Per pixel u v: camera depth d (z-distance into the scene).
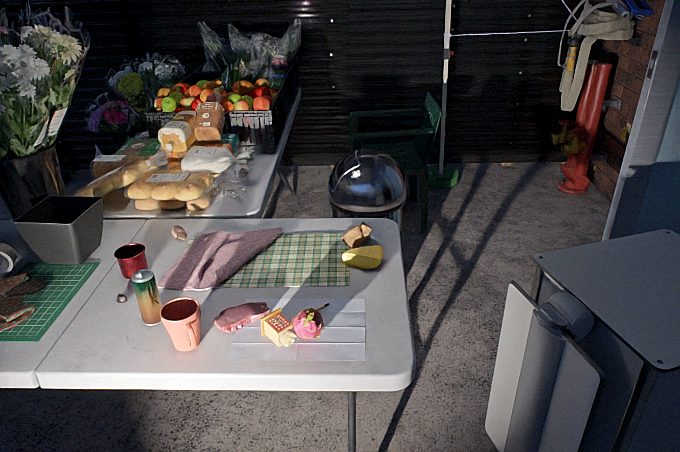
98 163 2.071
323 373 1.183
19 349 1.278
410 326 1.318
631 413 1.089
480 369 2.168
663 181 1.927
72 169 4.117
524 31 3.530
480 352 2.255
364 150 2.343
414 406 2.007
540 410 1.239
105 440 1.905
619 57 3.312
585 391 1.079
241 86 2.479
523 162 4.082
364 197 2.242
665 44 1.655
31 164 1.595
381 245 1.662
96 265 1.596
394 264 1.565
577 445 1.135
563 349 1.130
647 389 1.039
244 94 2.508
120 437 1.915
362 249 1.555
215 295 1.452
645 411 1.081
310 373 1.184
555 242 3.030
